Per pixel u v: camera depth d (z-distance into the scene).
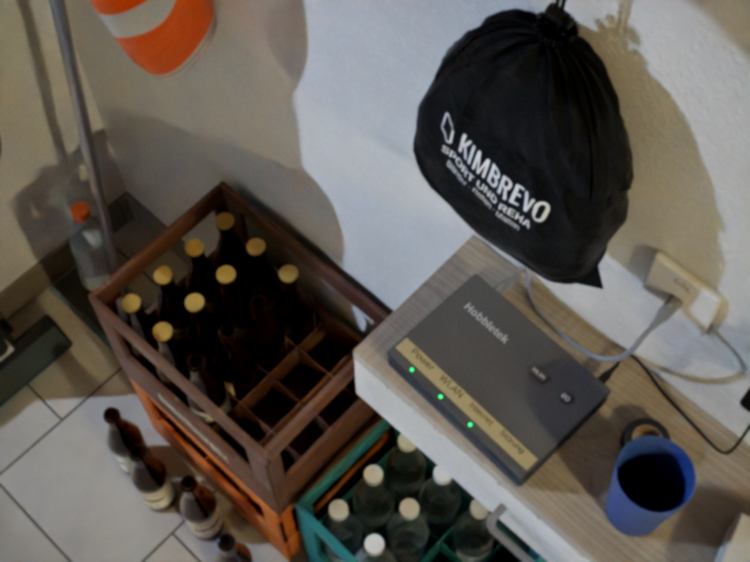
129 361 1.884
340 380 1.680
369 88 1.319
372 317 1.765
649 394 1.260
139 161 2.223
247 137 1.710
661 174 1.021
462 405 1.216
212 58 1.604
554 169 0.980
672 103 0.945
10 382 2.264
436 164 1.091
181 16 1.372
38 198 2.226
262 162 1.734
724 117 0.910
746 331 1.088
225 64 1.584
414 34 1.168
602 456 1.223
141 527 2.154
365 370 1.307
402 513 1.849
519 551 1.236
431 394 1.225
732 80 0.875
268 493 1.786
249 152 1.746
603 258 1.191
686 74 0.909
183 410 1.835
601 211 0.997
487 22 0.974
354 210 1.596
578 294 1.283
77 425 2.263
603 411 1.250
